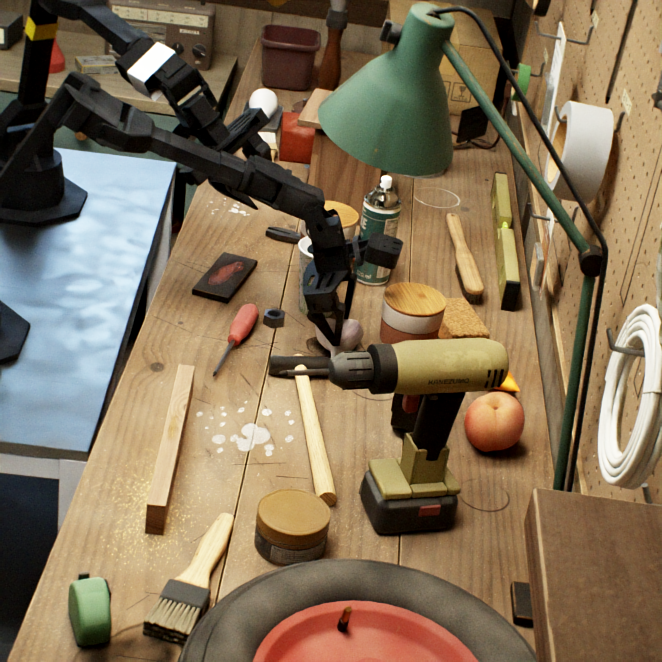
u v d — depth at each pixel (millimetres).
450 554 1505
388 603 1318
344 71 2943
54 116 1642
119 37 1837
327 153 2188
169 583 1375
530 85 2247
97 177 2348
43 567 2148
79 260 2068
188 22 2935
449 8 1264
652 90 1297
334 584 1317
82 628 1285
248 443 1645
